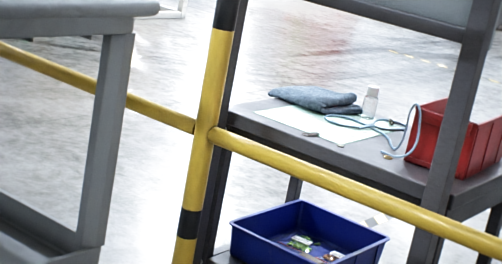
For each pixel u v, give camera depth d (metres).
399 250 2.881
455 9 1.661
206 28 6.327
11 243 1.965
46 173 2.969
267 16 7.462
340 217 2.348
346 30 7.519
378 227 3.052
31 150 3.162
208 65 1.817
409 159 1.887
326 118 2.110
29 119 3.508
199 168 1.872
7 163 2.992
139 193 2.948
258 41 6.202
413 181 1.774
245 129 2.015
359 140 1.991
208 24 6.511
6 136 3.259
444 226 1.547
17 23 1.513
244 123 2.015
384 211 1.616
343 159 1.867
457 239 1.534
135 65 4.773
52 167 3.034
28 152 3.136
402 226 3.106
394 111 4.847
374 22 8.373
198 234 2.078
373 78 5.659
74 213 2.687
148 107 1.942
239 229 2.141
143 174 3.134
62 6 1.441
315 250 2.311
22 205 2.034
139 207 2.829
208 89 1.825
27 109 3.633
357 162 1.847
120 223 2.677
